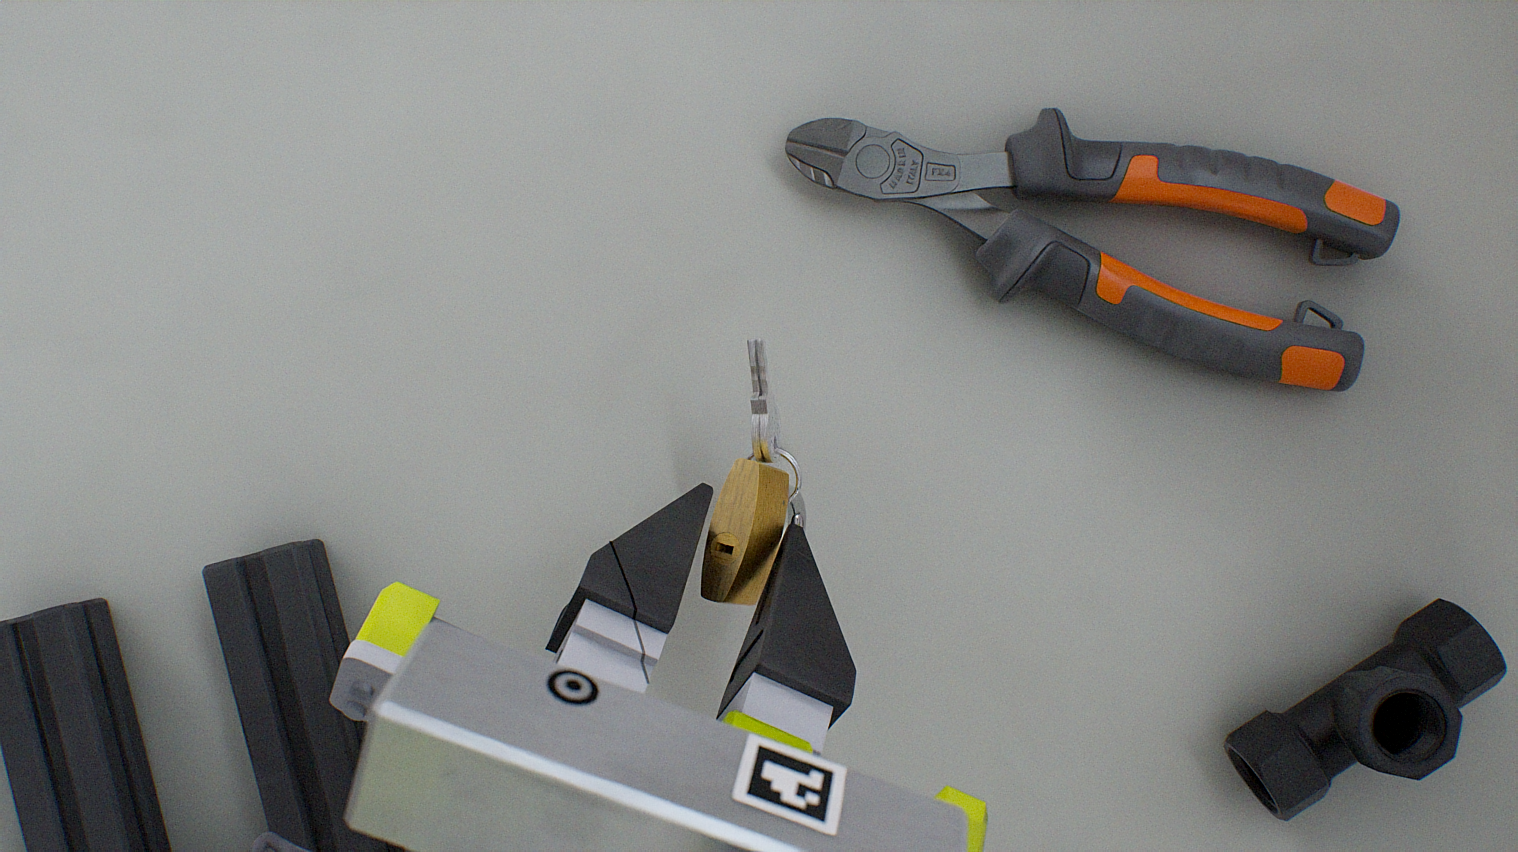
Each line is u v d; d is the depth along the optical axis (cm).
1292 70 47.6
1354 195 45.5
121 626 47.0
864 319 47.3
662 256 47.4
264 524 47.1
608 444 47.2
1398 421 47.2
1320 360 45.3
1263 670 46.8
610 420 47.2
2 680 43.8
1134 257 47.4
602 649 36.5
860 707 46.8
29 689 44.1
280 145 47.6
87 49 47.7
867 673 46.9
